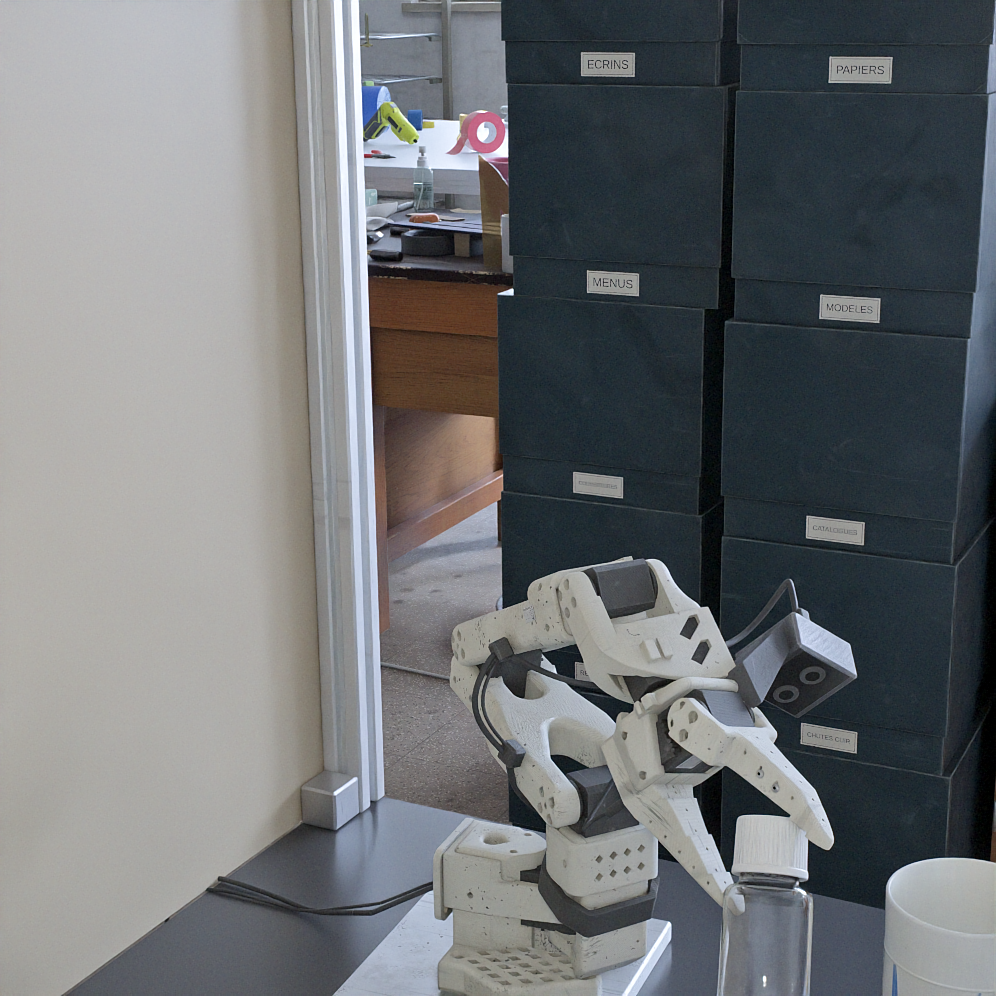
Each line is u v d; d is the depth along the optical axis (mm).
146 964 1024
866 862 2395
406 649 3574
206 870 1103
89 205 937
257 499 1104
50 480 935
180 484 1033
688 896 1091
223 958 1029
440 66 7210
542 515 2564
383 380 3503
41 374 919
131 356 981
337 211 1094
